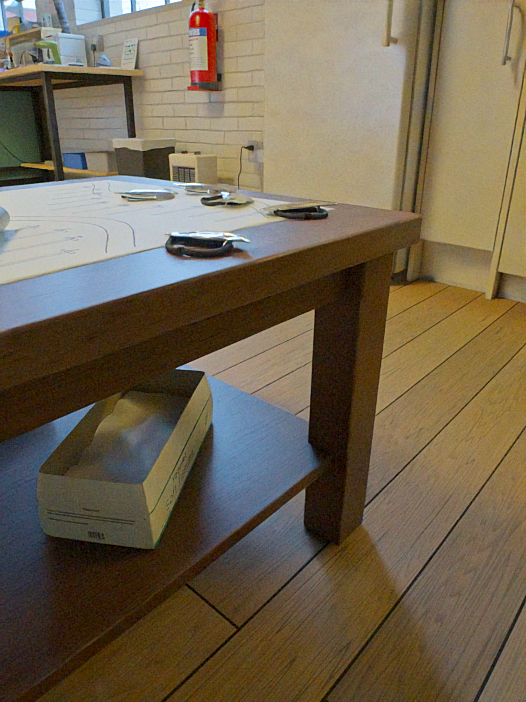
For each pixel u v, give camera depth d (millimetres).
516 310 1473
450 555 634
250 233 414
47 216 482
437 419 928
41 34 3376
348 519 643
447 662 503
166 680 485
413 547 647
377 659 507
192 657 507
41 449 600
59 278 295
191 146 3049
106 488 440
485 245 1515
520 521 688
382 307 543
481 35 1337
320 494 637
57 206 537
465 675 490
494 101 1370
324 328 547
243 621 547
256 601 571
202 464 580
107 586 424
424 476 778
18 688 341
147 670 493
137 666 497
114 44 3229
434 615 554
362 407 577
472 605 566
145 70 3110
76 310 247
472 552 638
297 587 589
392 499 730
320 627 541
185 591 582
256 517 507
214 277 311
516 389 1035
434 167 1543
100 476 507
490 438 873
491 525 682
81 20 3448
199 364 1126
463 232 1547
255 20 2464
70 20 3464
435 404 977
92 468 511
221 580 597
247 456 595
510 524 683
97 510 449
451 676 490
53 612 399
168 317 292
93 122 3654
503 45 1309
